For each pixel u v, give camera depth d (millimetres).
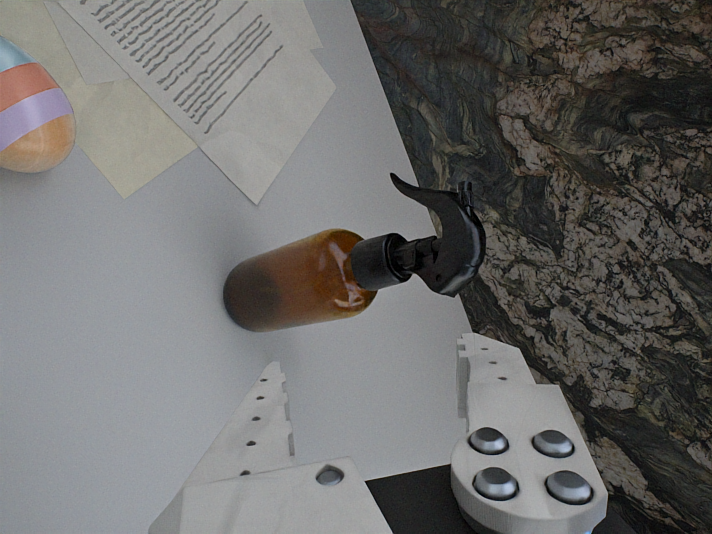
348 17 472
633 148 384
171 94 319
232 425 112
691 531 452
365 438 382
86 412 251
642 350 427
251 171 354
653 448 448
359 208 430
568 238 433
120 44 301
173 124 318
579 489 71
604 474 483
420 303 465
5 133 215
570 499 71
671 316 405
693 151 363
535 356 486
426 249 240
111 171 284
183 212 311
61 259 257
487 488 73
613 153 393
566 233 432
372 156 457
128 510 256
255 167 358
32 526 227
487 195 463
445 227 232
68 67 278
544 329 472
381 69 484
